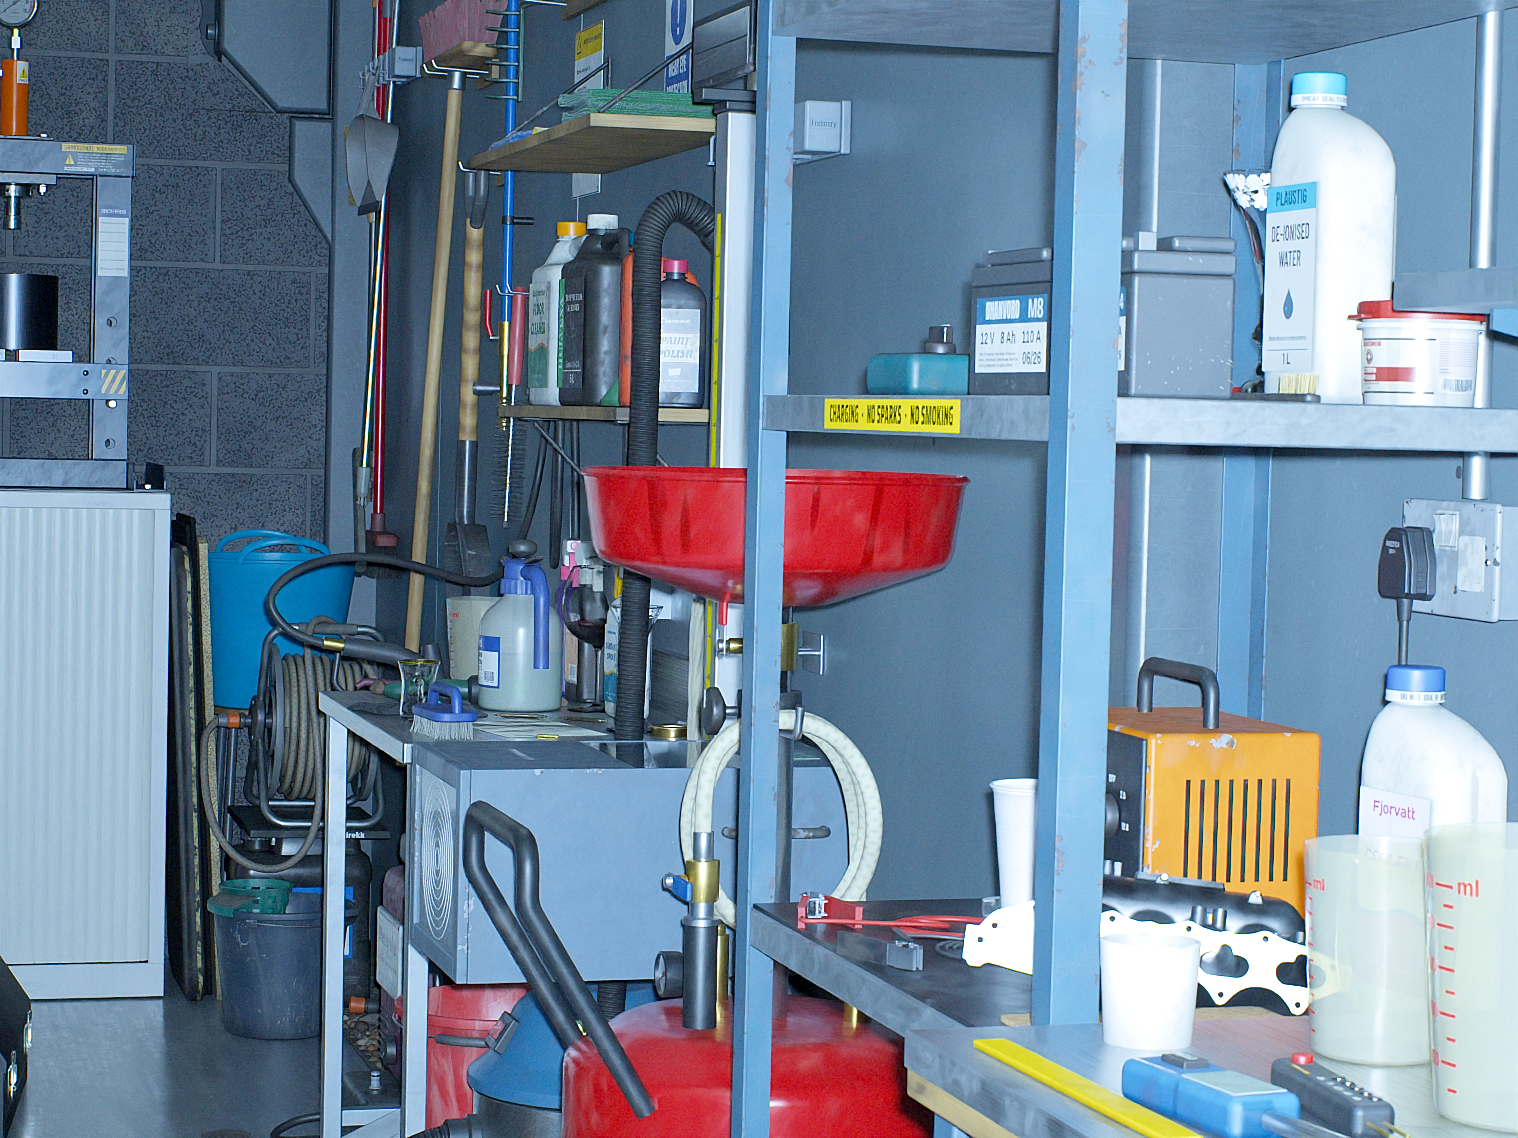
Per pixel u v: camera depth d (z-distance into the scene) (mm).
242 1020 6309
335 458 7233
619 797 3423
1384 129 2559
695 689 4198
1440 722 2117
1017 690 3340
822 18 2459
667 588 4705
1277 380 2284
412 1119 4235
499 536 5935
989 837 3416
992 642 3414
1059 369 1939
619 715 3917
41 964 6653
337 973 4927
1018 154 3352
